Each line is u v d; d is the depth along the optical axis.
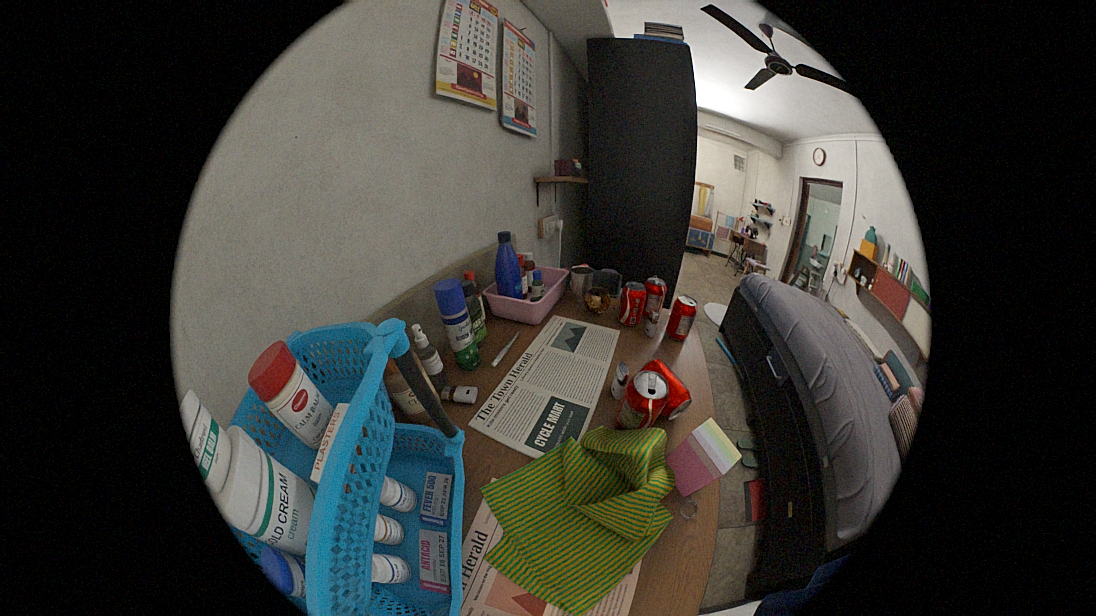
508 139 0.527
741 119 1.338
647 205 0.875
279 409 0.069
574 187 1.229
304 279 0.175
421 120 0.258
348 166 0.181
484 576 0.139
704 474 0.185
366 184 0.227
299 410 0.087
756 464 0.685
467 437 0.323
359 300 0.281
